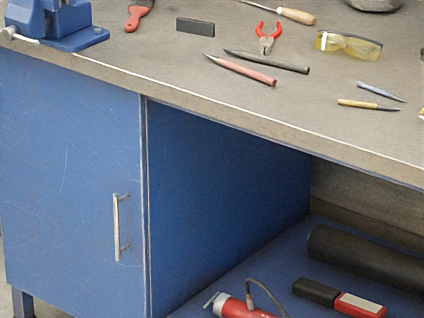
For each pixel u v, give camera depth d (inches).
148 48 94.60
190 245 105.52
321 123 82.37
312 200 130.77
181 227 103.39
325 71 90.81
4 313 118.65
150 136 95.47
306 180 120.28
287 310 106.74
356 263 110.57
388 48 95.27
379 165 78.56
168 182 99.60
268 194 114.58
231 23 99.98
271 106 84.84
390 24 100.23
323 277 111.75
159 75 89.67
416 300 108.49
